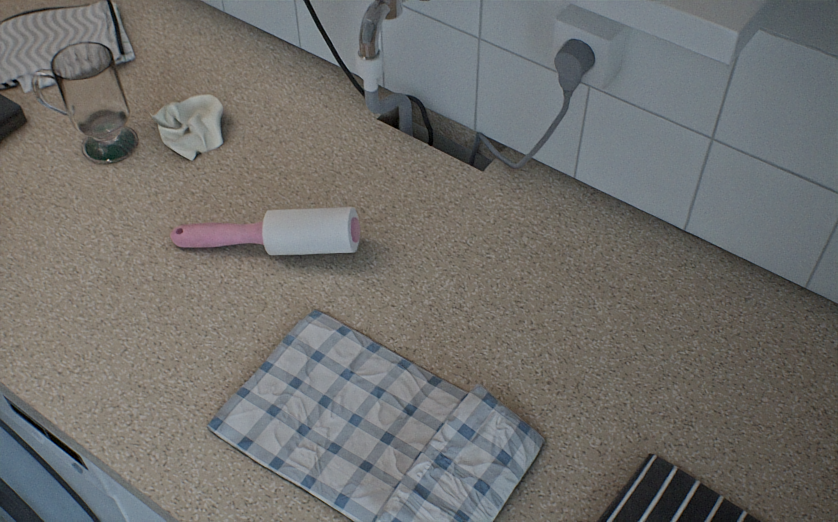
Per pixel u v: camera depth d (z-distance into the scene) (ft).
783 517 2.972
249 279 3.611
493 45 3.739
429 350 3.393
